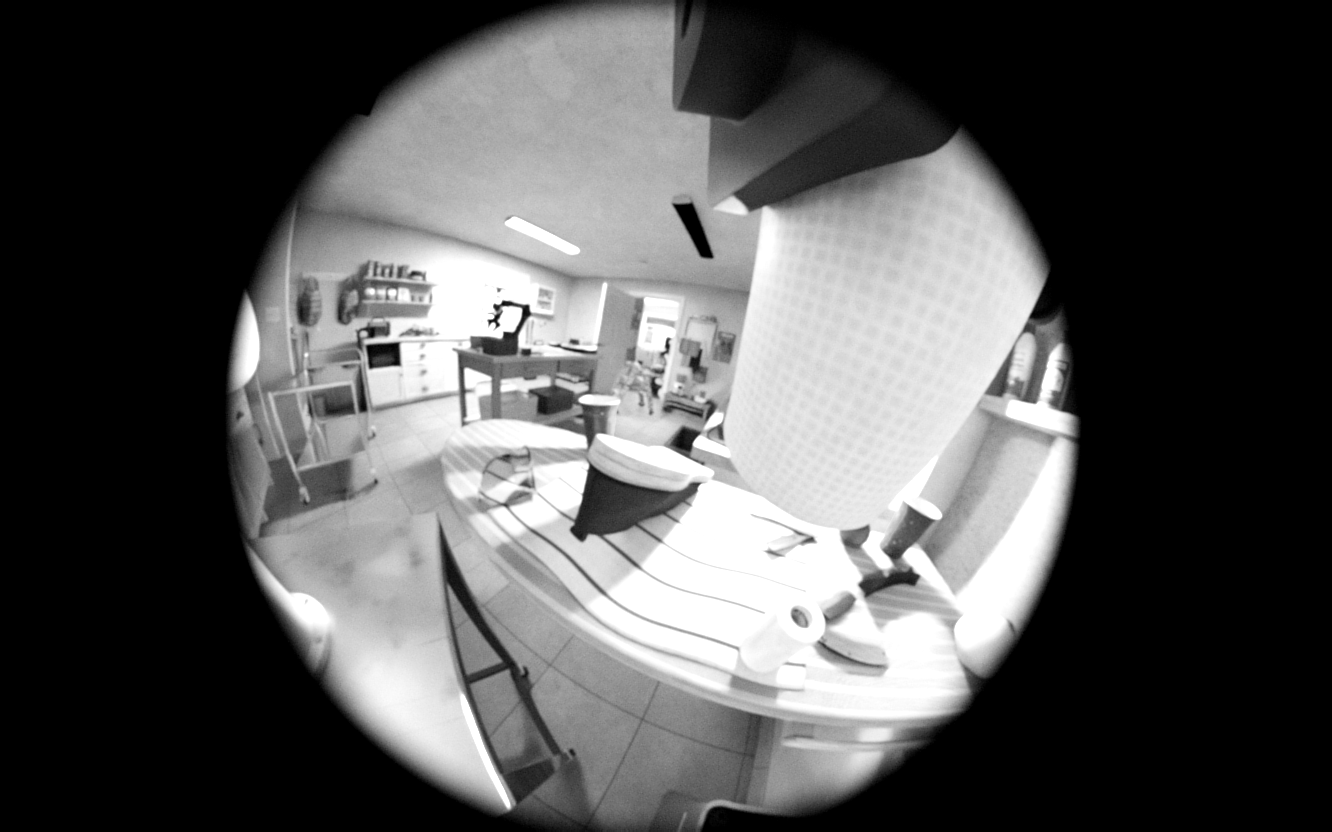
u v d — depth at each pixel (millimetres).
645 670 137
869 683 98
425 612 134
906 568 235
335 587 93
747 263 2493
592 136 855
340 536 141
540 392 2611
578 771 263
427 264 2146
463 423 1874
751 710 105
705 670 136
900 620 154
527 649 619
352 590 105
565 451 450
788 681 120
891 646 127
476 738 61
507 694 435
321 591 79
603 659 663
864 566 252
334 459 766
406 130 432
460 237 2338
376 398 1785
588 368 2496
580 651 674
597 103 606
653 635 164
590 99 577
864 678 105
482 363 1529
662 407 4202
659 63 375
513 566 198
